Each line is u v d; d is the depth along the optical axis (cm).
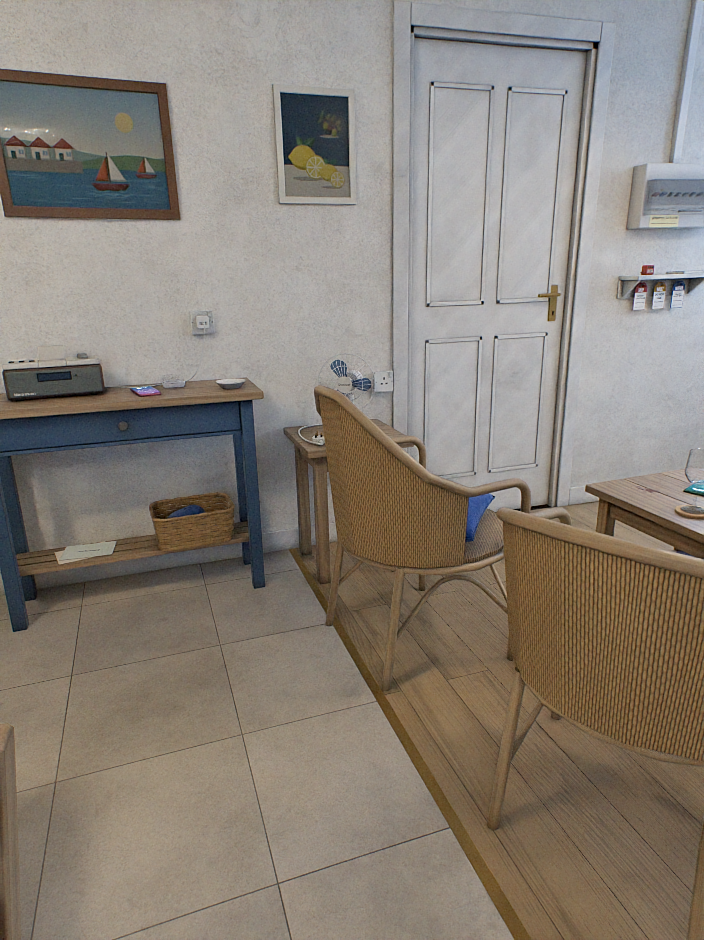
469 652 203.6
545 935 118.9
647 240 298.2
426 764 158.3
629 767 156.9
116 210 222.5
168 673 196.4
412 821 142.6
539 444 314.9
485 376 294.1
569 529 103.1
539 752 161.8
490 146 263.7
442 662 198.7
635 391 321.0
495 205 272.2
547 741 165.5
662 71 276.7
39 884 131.0
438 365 284.7
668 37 273.2
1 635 219.9
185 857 135.5
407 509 170.7
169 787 153.5
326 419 180.7
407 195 254.2
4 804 46.8
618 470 332.1
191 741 168.0
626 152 281.9
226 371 252.0
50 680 194.9
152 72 216.5
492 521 203.3
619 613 102.9
